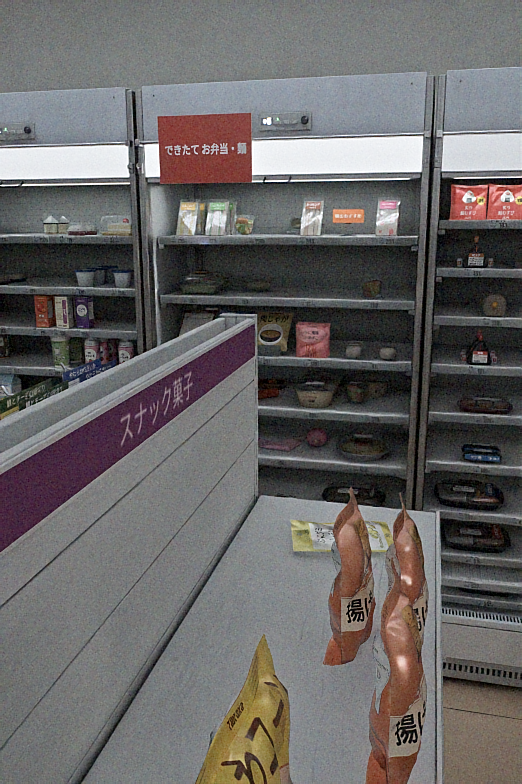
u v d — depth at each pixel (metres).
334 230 2.610
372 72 2.699
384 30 2.654
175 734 0.672
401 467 2.351
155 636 0.790
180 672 0.763
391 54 2.668
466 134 1.961
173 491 0.822
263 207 2.652
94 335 2.497
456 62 2.622
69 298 2.526
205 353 0.901
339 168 2.087
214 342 0.945
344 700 0.720
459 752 2.091
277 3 2.722
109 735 0.683
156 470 0.766
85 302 2.495
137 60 2.902
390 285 2.608
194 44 2.833
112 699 0.685
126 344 2.503
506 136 1.960
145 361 0.844
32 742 0.543
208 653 0.796
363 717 0.696
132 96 2.185
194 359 0.860
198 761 0.639
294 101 2.071
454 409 2.311
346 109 2.042
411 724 0.595
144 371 0.842
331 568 0.990
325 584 0.947
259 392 2.516
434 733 0.675
